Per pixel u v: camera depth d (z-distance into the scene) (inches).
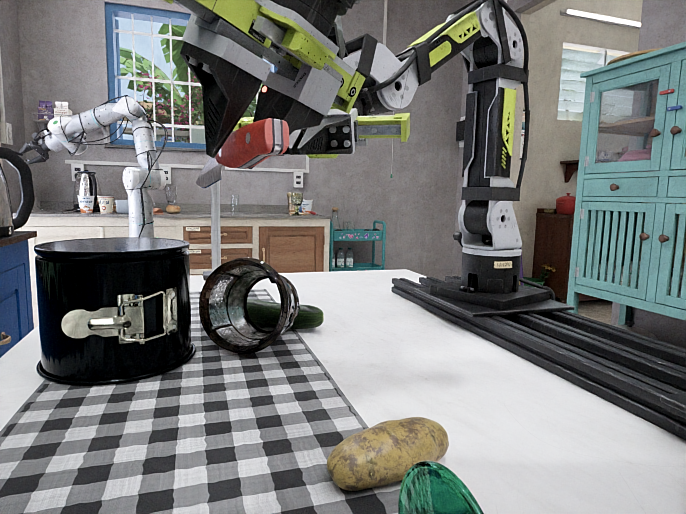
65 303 18.35
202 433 15.13
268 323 26.86
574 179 178.34
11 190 110.79
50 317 18.71
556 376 20.85
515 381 20.17
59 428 15.24
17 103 115.74
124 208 111.77
